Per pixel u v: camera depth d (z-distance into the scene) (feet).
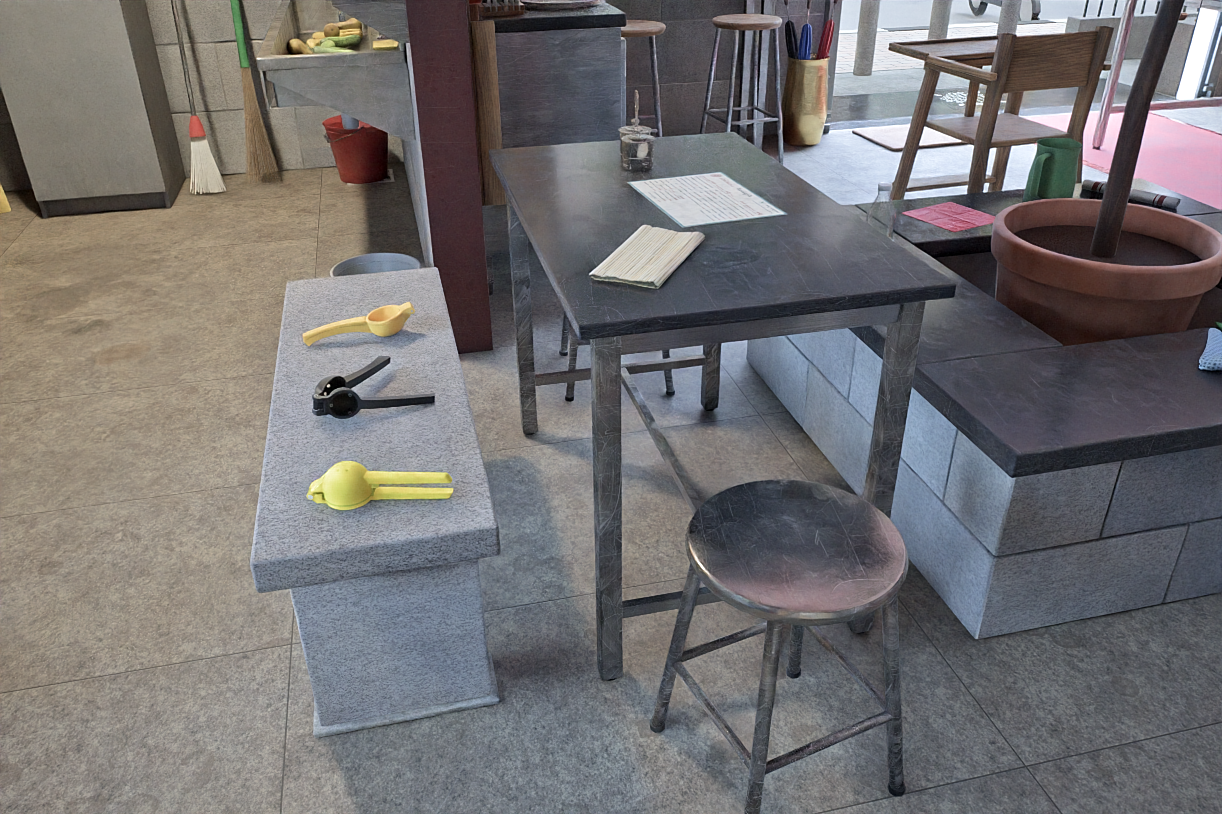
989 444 5.466
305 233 12.925
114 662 5.993
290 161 15.538
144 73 13.369
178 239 12.774
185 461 8.008
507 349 9.778
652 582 6.598
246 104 14.497
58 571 6.775
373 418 5.653
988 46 10.550
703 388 8.553
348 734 5.476
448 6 8.123
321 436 5.482
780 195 6.186
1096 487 5.645
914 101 19.430
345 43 12.068
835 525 4.654
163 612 6.390
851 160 15.734
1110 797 5.053
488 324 9.609
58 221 13.482
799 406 8.327
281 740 5.444
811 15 16.399
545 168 6.792
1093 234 7.752
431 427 5.555
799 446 8.102
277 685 5.809
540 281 11.352
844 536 4.578
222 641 6.144
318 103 9.320
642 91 16.340
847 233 5.546
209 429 8.458
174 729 5.522
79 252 12.386
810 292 4.799
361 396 5.888
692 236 5.416
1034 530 5.697
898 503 6.808
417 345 6.502
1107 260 7.245
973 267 8.434
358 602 5.111
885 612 4.548
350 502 4.834
